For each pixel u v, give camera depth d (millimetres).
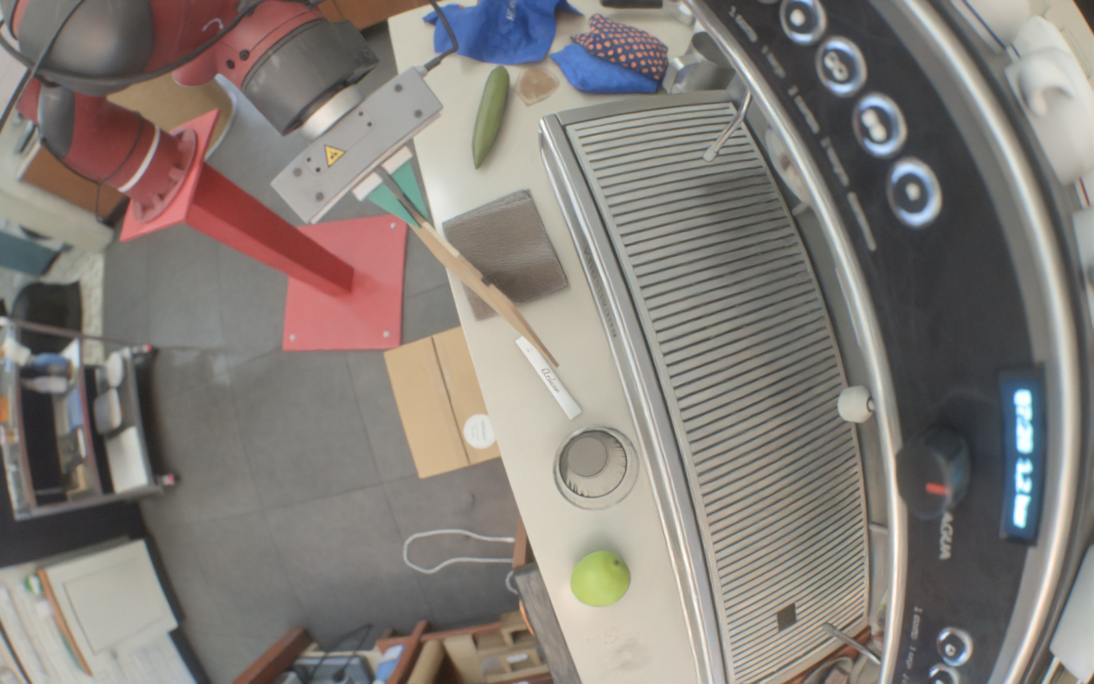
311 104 207
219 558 1268
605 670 420
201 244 1406
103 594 777
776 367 349
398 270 1360
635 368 355
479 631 1124
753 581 328
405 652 1028
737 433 348
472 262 458
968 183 72
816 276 361
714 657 321
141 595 999
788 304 355
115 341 1086
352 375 1340
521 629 1118
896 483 123
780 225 363
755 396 346
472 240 467
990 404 83
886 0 65
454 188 482
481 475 1304
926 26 54
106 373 1163
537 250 457
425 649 1057
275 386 1339
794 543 331
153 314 1380
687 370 381
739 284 357
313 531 1285
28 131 462
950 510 106
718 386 348
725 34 173
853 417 236
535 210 470
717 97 381
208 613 1236
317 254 1091
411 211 310
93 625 626
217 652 1211
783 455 370
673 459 344
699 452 344
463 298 468
